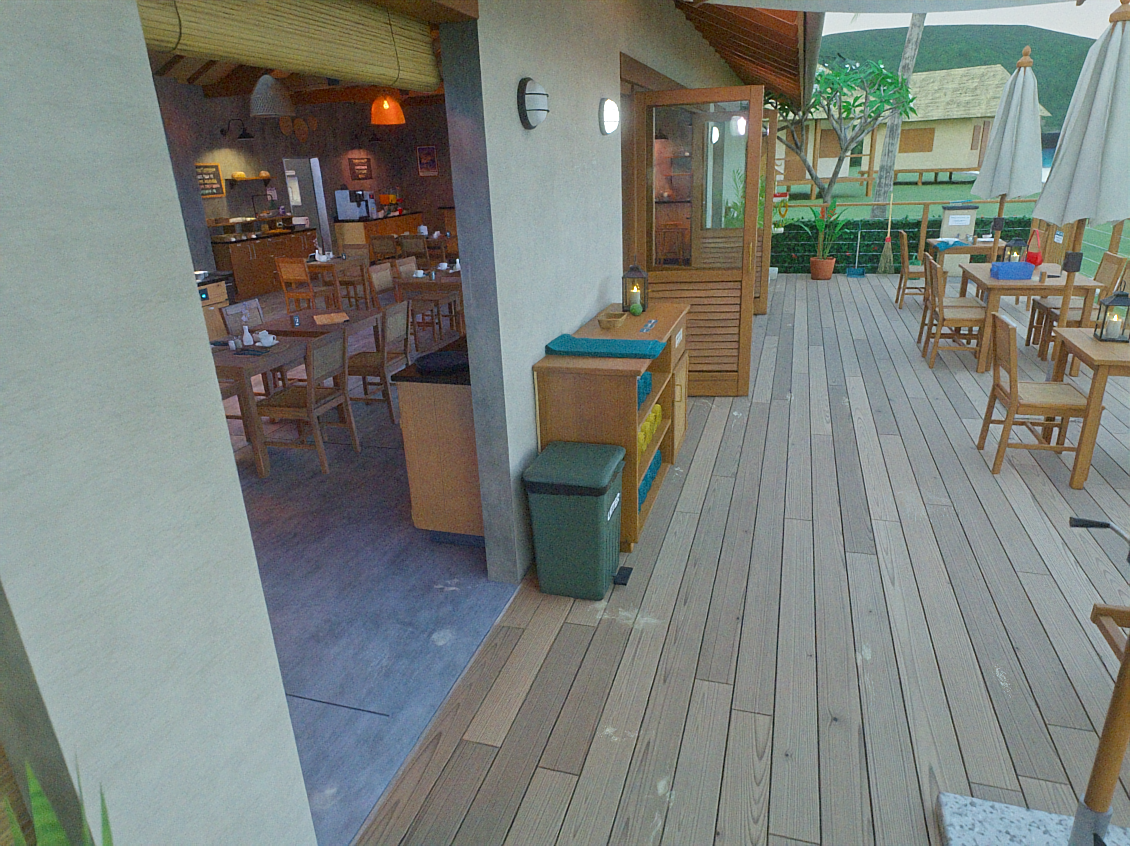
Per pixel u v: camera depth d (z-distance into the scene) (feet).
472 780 7.435
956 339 20.842
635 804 7.076
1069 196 15.193
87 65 3.839
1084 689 8.296
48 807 3.407
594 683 8.735
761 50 21.613
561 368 10.636
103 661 4.165
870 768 7.367
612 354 11.017
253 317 19.162
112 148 4.009
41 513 3.758
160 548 4.499
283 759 5.790
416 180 54.040
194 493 4.731
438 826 6.933
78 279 3.869
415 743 7.953
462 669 9.079
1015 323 25.087
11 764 4.170
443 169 53.123
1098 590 10.098
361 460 15.754
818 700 8.309
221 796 5.150
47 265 3.703
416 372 11.285
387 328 17.280
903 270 28.390
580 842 6.707
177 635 4.673
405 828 6.928
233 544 5.101
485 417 10.035
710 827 6.799
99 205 3.957
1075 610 9.691
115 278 4.079
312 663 9.313
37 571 3.758
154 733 4.547
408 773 7.555
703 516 12.653
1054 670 8.614
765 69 27.092
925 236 34.704
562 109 11.378
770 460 14.829
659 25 18.206
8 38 3.452
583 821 6.918
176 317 4.501
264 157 40.224
